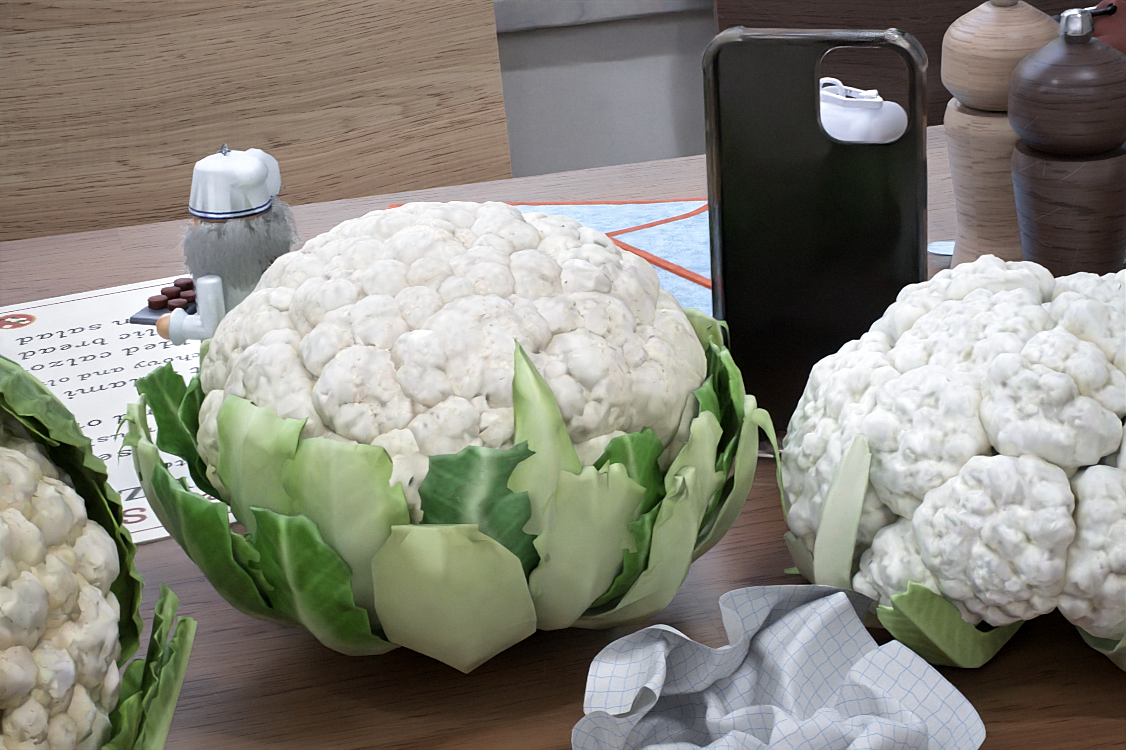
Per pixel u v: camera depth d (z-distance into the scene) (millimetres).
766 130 966
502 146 1730
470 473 783
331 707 840
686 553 820
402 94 1713
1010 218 1032
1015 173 973
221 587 823
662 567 820
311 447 793
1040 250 976
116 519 764
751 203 978
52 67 1657
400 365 794
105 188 1680
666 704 820
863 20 1766
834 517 820
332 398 796
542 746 808
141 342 1170
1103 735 795
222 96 1691
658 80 1834
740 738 763
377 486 787
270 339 821
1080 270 973
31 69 1653
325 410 798
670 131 1849
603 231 1273
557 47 1808
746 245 985
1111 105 946
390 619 802
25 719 692
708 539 856
